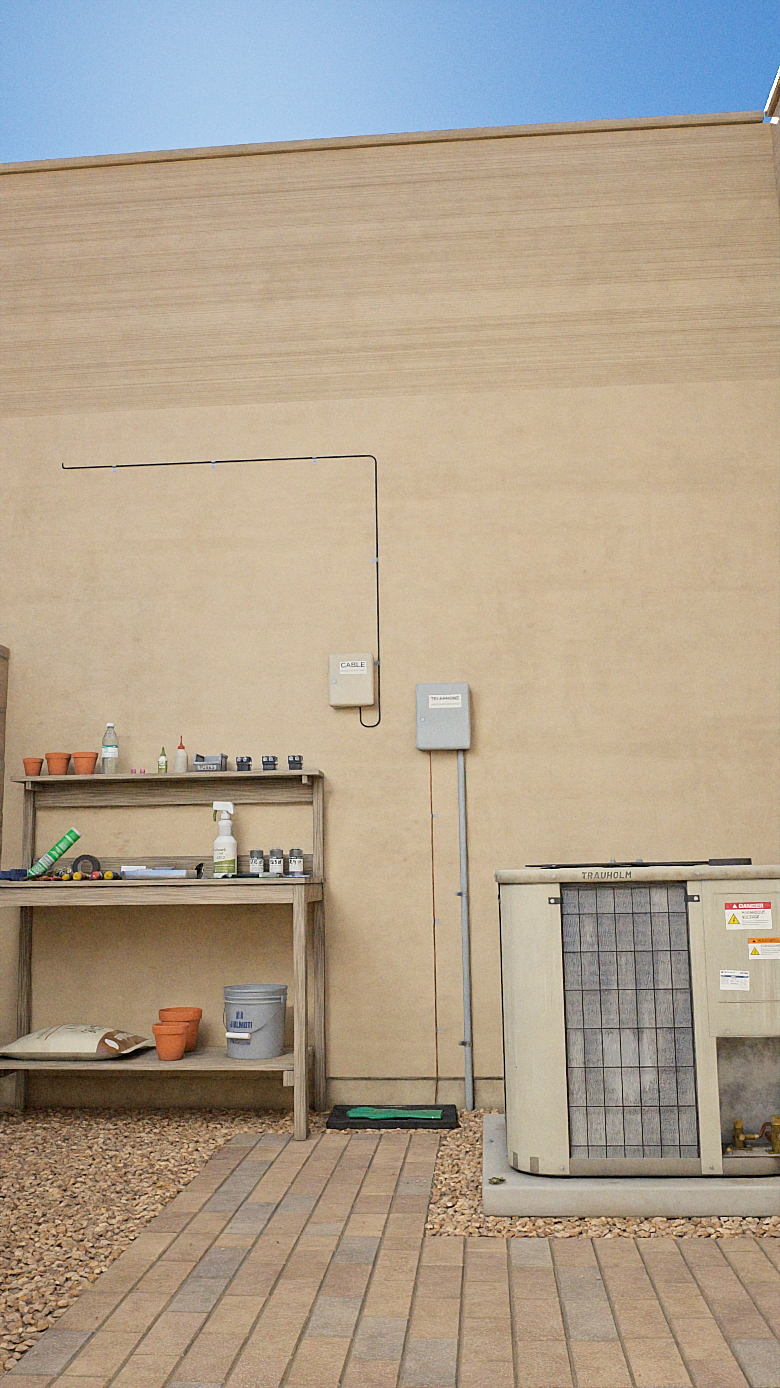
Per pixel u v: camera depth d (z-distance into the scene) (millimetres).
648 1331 2102
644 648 4382
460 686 4345
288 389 4678
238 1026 3925
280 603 4536
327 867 4355
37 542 4668
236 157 4870
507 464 4546
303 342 4706
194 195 4859
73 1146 3648
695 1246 2582
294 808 4402
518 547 4488
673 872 2989
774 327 4540
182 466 4665
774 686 4316
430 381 4630
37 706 4557
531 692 4393
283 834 4389
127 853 4431
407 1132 3817
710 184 4661
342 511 4575
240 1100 4251
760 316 4552
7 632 4618
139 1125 3954
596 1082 2952
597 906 3022
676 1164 2883
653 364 4559
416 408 4617
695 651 4363
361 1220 2835
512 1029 3029
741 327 4552
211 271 4794
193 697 4507
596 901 3011
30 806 4438
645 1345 2039
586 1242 2630
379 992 4264
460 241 4717
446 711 4334
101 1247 2658
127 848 4434
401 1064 4216
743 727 4301
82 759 4355
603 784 4314
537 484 4522
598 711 4359
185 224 4840
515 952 3038
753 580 4386
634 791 4299
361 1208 2941
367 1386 1893
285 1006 4017
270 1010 3938
